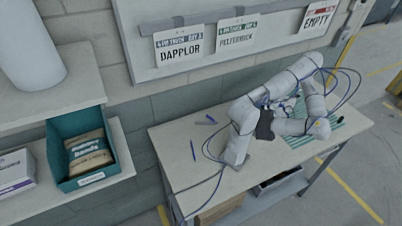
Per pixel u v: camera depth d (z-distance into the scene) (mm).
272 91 838
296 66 894
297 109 1257
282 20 1051
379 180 2056
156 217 1774
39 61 499
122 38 759
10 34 438
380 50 3800
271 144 1082
